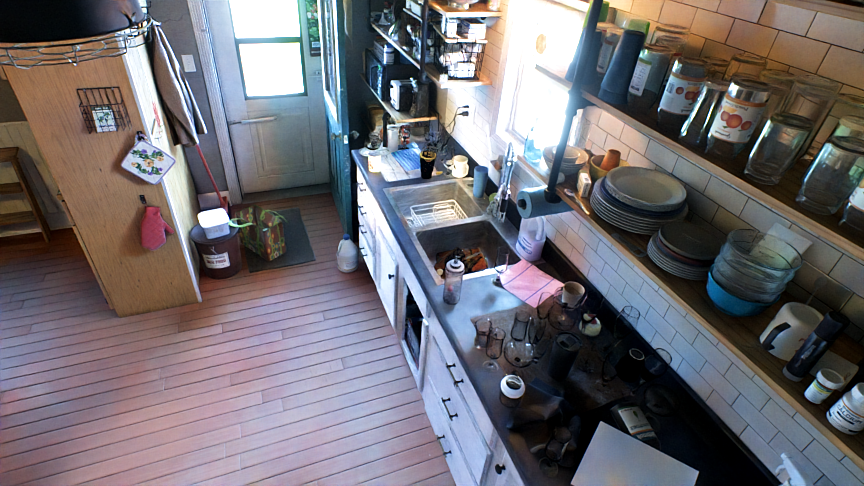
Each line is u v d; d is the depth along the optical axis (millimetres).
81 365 2639
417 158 2947
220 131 3637
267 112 3829
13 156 3152
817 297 1136
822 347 903
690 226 1274
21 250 3392
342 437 2388
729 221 1320
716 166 1003
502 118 2424
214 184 3694
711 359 1450
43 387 2513
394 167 2842
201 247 3090
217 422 2413
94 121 2263
